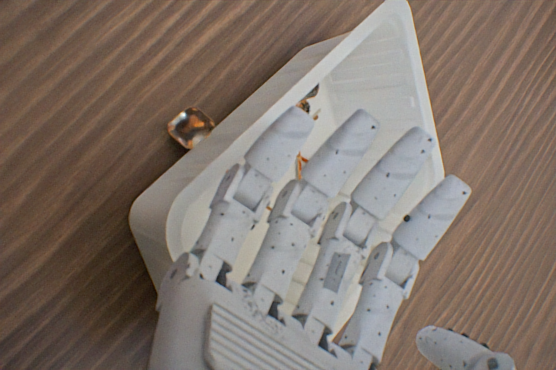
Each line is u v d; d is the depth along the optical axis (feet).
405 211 1.519
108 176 1.225
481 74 1.926
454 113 1.855
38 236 1.150
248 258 1.428
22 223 1.132
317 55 1.388
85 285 1.206
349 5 1.588
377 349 1.077
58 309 1.177
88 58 1.193
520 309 2.104
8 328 1.125
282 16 1.463
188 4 1.316
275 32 1.453
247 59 1.410
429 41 1.776
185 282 0.966
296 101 1.235
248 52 1.410
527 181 2.100
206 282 0.962
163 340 0.900
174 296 0.953
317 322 1.050
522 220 2.091
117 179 1.237
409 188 1.555
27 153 1.133
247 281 1.038
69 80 1.173
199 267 1.001
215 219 1.035
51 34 1.150
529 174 2.105
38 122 1.142
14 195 1.122
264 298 1.027
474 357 1.011
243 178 1.056
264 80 1.440
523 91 2.065
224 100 1.377
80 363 1.206
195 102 1.334
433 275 1.826
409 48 1.439
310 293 1.067
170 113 1.300
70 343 1.193
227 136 1.253
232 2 1.380
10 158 1.116
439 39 1.802
